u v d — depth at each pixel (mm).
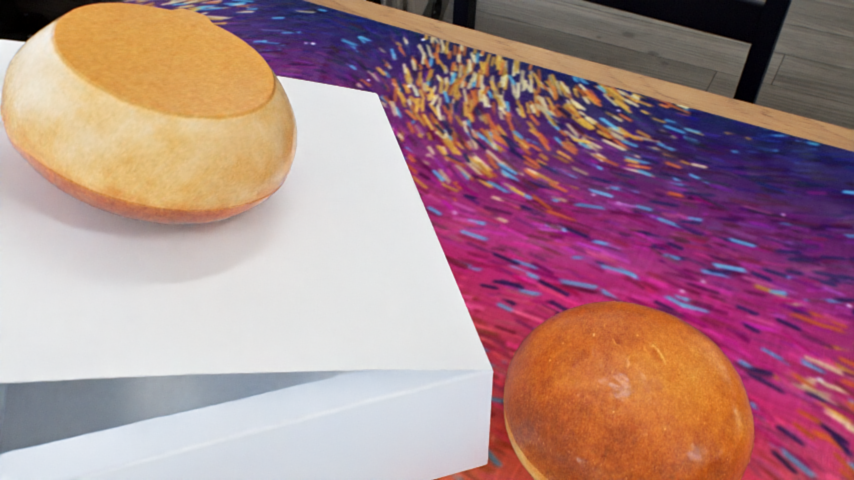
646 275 450
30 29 2086
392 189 381
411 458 343
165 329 272
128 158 270
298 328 292
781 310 430
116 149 269
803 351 411
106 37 295
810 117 1787
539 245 468
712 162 519
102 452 290
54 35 282
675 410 325
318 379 402
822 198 493
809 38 2020
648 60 1964
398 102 573
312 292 308
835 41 2007
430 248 357
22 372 244
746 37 857
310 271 317
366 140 406
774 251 462
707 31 875
